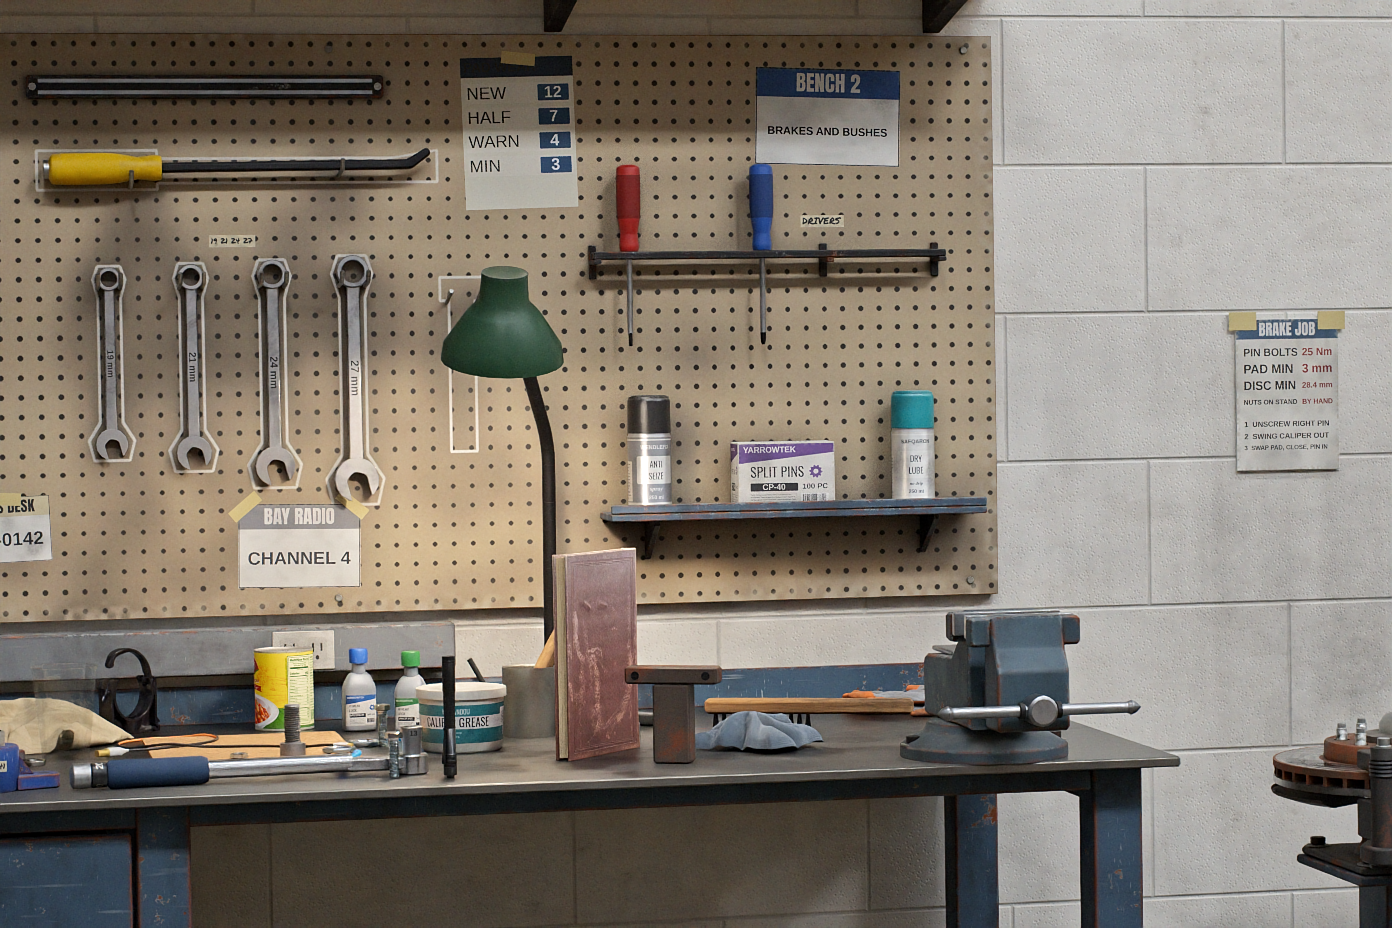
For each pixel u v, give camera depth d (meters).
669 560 4.603
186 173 4.466
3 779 3.787
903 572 4.666
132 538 4.465
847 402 4.645
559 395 4.569
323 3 4.515
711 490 4.612
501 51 4.542
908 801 4.697
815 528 4.641
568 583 4.002
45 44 4.427
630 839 4.623
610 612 4.081
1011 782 3.980
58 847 3.757
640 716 4.383
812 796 3.935
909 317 4.659
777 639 4.655
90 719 4.282
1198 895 4.781
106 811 3.780
